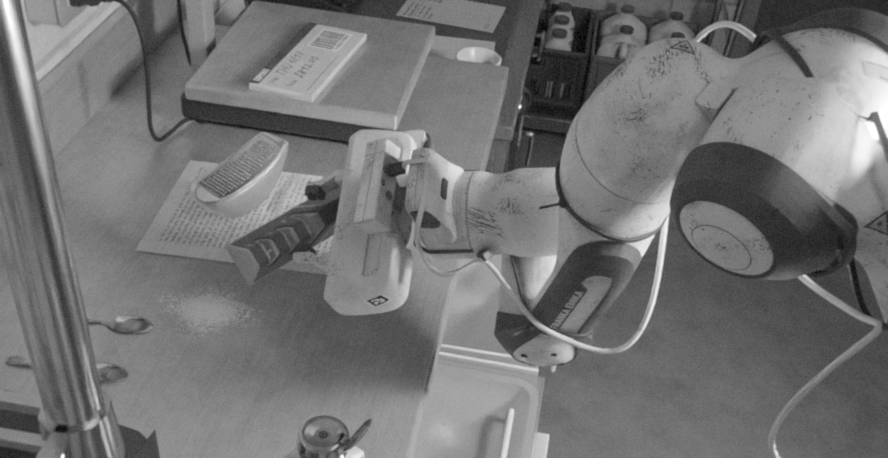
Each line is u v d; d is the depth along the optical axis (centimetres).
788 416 232.8
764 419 231.4
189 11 147.1
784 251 61.5
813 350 252.2
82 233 123.2
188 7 146.7
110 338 109.0
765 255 62.2
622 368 241.1
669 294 265.3
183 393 103.5
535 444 146.1
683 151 70.9
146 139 141.4
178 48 164.0
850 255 62.5
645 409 230.7
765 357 248.5
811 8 330.8
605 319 255.0
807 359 249.3
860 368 248.2
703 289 268.3
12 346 106.8
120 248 121.5
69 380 41.4
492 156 185.2
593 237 82.1
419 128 150.1
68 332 39.9
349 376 107.4
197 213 128.2
